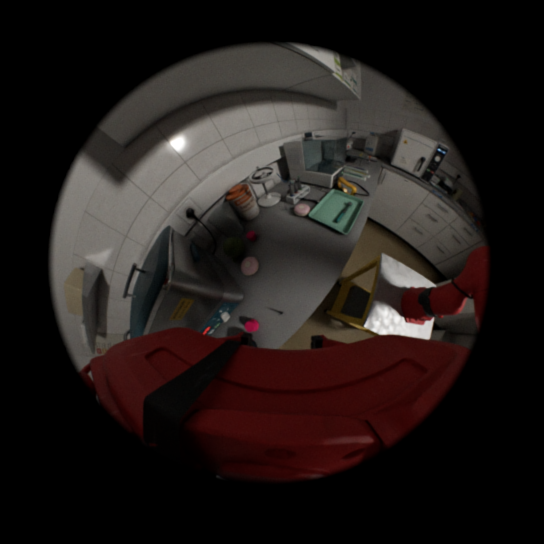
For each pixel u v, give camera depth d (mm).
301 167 416
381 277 304
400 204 546
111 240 123
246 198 386
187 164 223
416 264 620
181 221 316
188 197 285
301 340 897
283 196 504
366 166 443
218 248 492
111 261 140
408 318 176
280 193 526
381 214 858
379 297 281
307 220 387
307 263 318
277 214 453
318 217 374
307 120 316
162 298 107
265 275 349
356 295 654
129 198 130
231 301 274
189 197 288
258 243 415
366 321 269
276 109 204
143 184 147
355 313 603
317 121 344
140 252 248
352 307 631
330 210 370
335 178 379
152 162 126
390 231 918
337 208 363
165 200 246
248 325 267
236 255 374
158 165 149
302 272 312
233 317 321
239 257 418
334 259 293
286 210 447
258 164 385
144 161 103
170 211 285
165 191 226
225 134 220
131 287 246
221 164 312
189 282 150
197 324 210
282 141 350
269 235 414
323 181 407
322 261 304
